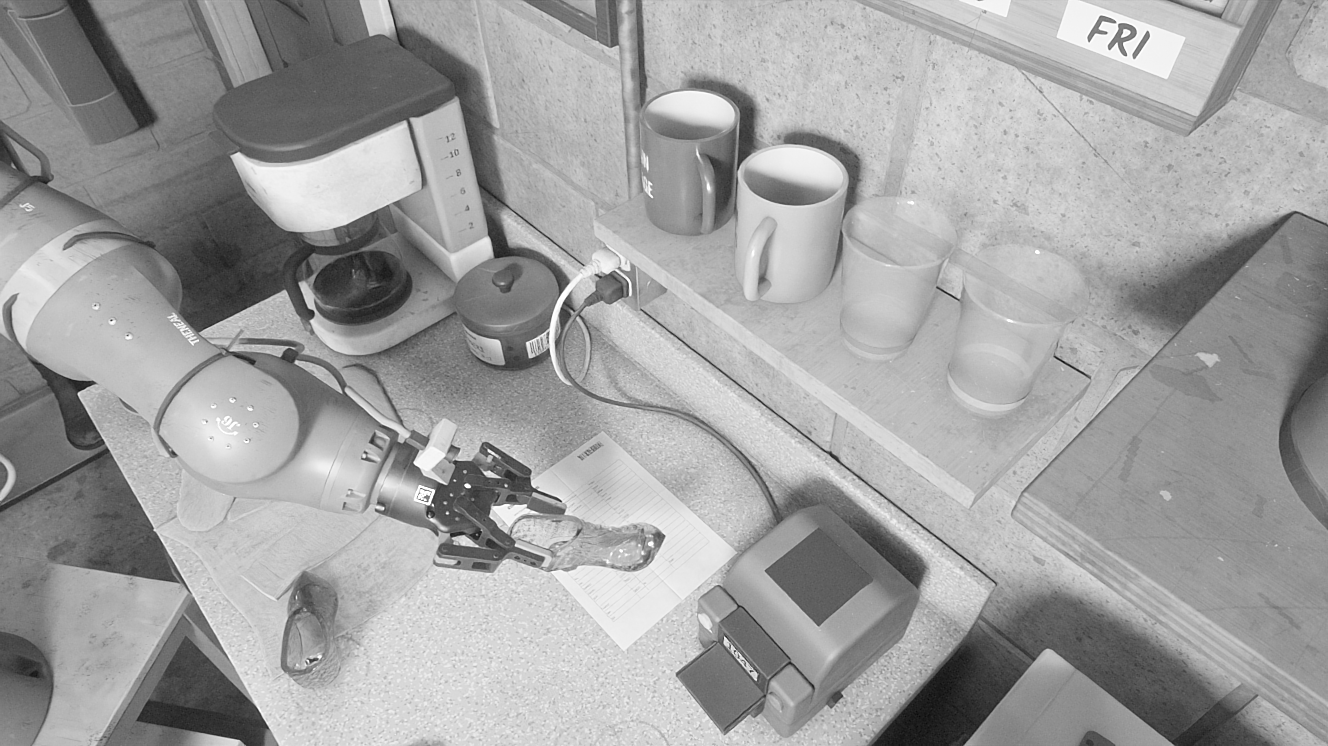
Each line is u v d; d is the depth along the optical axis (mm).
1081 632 783
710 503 1003
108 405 1123
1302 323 406
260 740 1492
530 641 892
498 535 804
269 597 925
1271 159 463
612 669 870
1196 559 323
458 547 781
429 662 879
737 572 815
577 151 1028
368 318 1163
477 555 783
